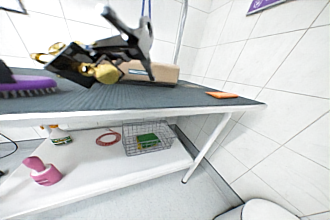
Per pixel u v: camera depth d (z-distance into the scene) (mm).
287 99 383
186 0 523
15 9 435
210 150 764
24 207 339
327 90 306
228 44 575
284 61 382
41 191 383
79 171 466
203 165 849
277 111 411
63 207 532
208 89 487
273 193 442
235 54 544
